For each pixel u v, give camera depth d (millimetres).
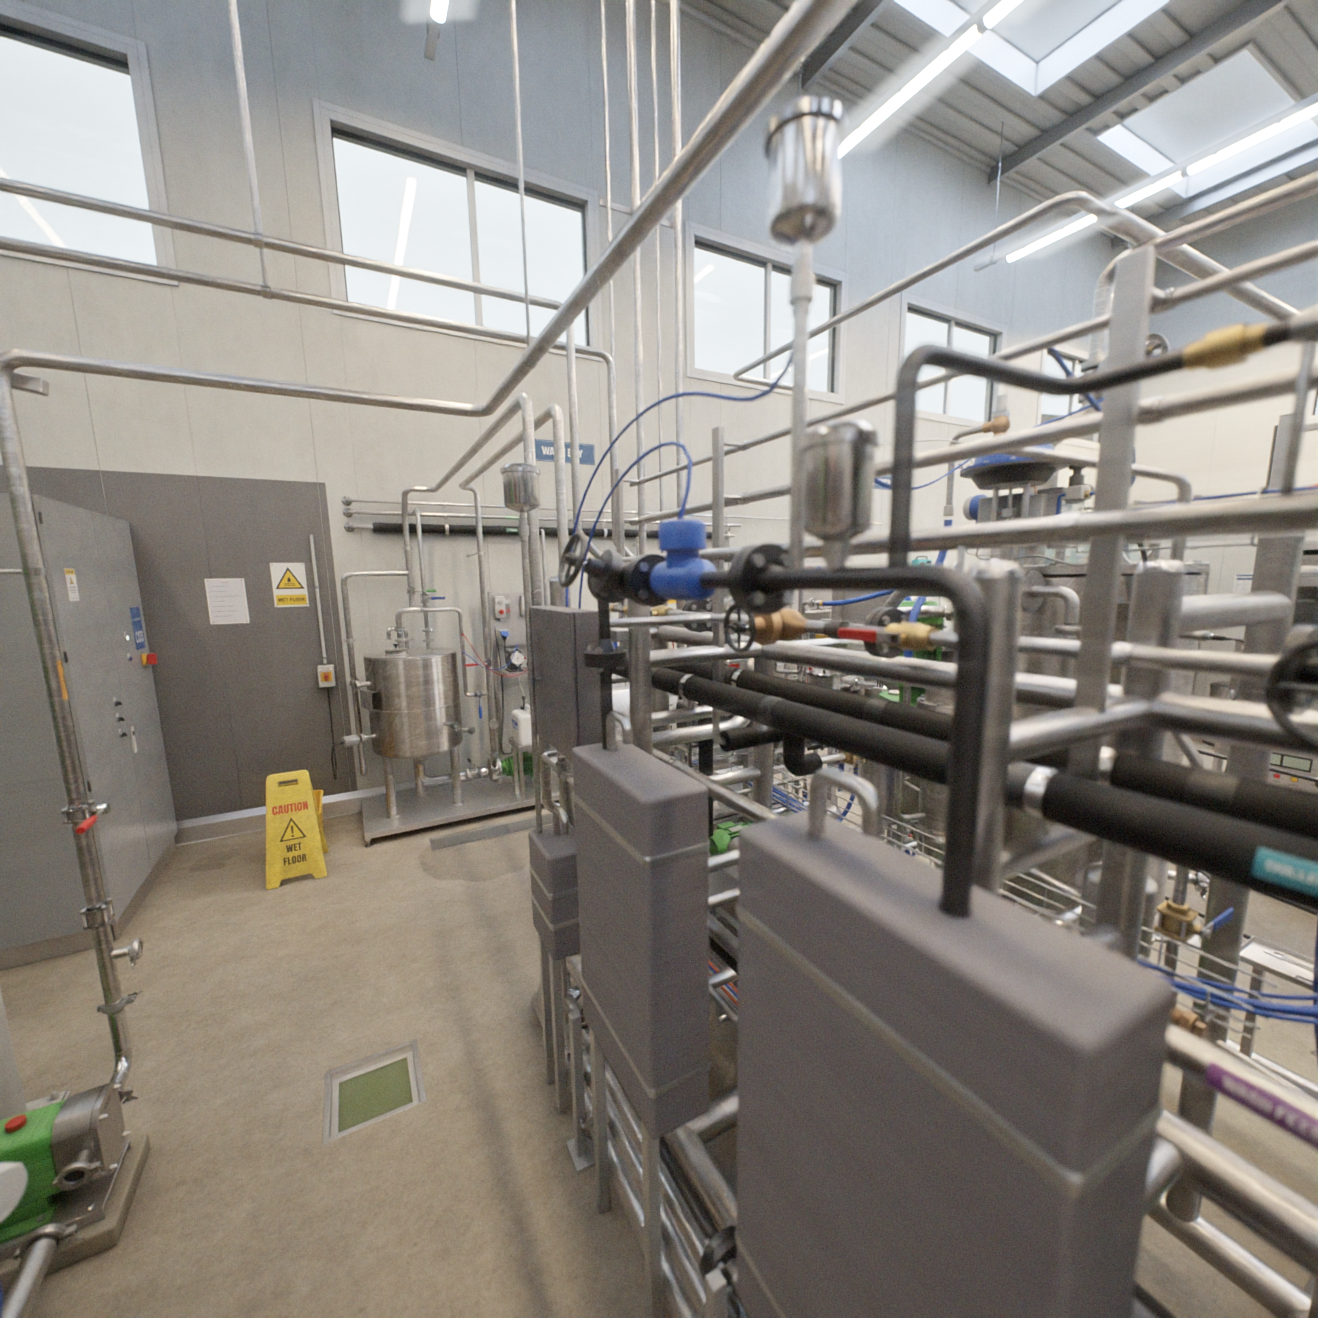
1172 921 1060
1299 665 664
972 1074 504
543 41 4271
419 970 2532
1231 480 7959
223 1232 1520
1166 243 1472
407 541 4148
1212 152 4630
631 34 2229
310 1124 1819
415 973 2513
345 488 4032
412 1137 1771
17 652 2464
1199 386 8162
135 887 3015
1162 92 5725
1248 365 7711
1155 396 8605
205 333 3566
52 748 2557
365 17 3746
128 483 3485
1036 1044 452
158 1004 2353
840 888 636
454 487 4373
